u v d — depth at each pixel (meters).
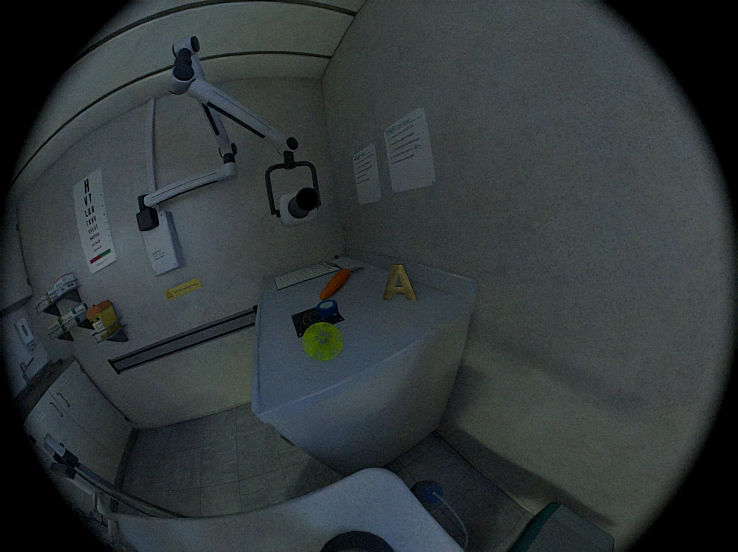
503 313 0.343
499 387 0.380
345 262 0.932
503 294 0.333
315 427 0.263
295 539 0.074
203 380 0.790
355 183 0.738
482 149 0.255
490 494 0.350
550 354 0.244
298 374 0.269
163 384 0.620
